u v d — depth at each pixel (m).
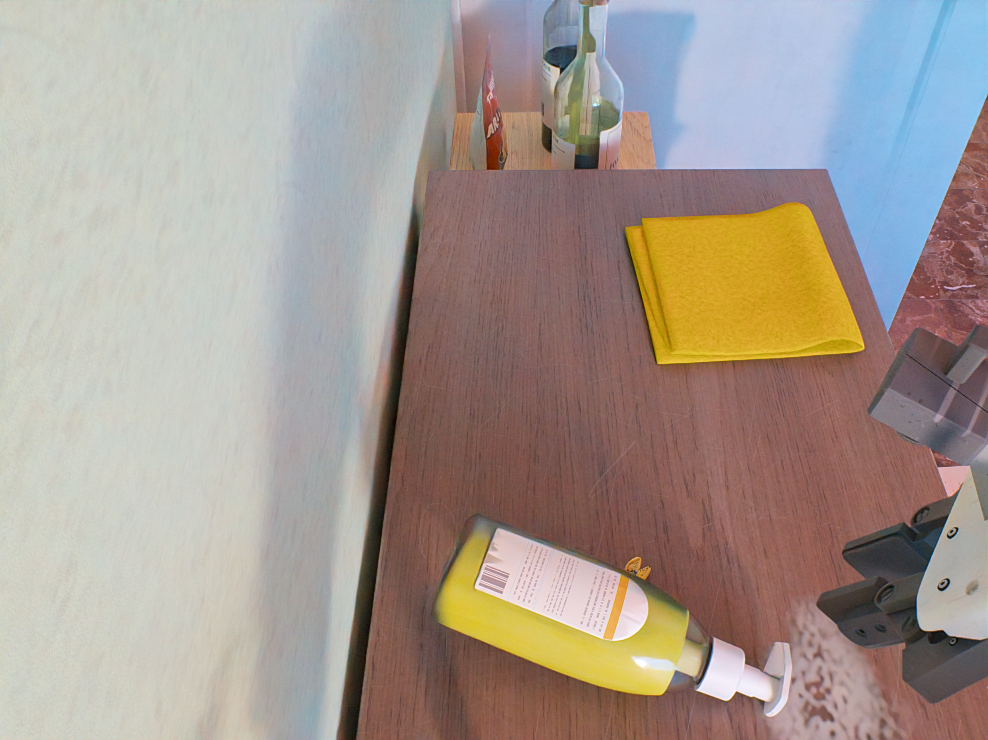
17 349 0.210
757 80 1.487
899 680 0.564
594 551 0.631
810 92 1.497
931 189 1.620
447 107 1.317
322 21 0.519
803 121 1.538
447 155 1.319
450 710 0.559
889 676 0.566
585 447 0.692
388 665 0.579
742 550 0.629
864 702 0.555
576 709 0.557
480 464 0.684
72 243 0.235
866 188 1.637
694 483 0.668
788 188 0.903
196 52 0.322
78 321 0.238
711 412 0.712
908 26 1.403
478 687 0.568
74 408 0.236
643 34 1.440
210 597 0.338
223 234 0.352
